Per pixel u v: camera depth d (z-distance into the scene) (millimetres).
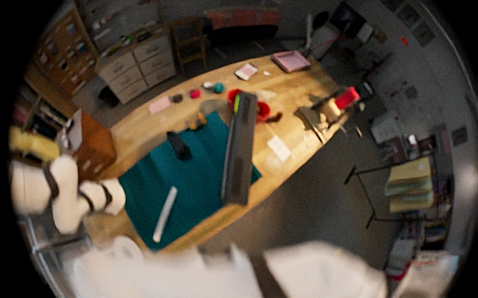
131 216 469
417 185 837
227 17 1223
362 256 1713
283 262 87
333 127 867
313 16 2152
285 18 2020
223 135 678
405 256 1305
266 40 2423
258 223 1489
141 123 586
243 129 415
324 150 1974
